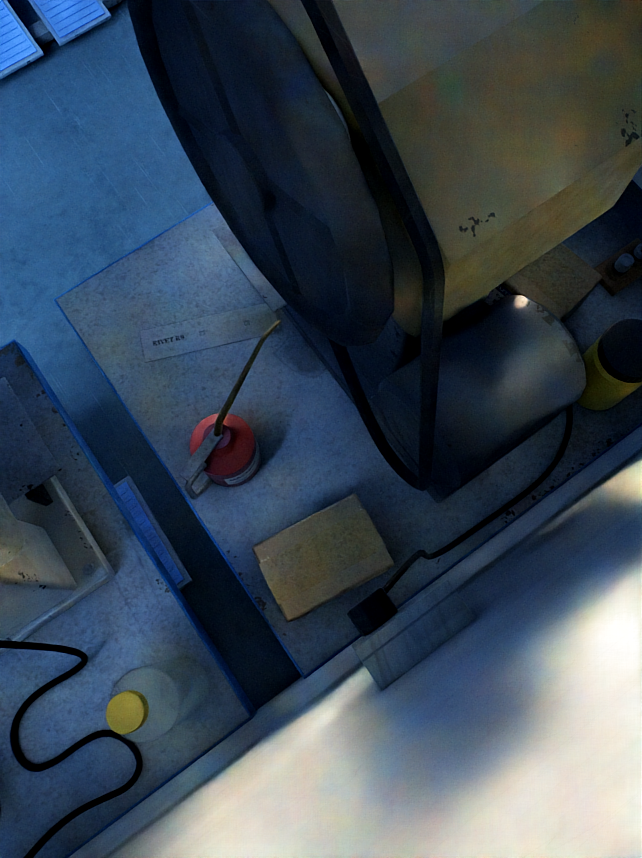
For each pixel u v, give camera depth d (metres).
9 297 1.749
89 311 0.898
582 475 1.214
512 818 0.158
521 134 0.382
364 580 0.719
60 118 1.898
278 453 0.840
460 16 0.370
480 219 0.385
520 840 0.146
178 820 0.598
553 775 0.164
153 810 0.884
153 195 1.824
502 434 0.598
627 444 1.150
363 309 0.329
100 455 1.629
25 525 0.733
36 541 0.733
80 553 0.783
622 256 0.858
